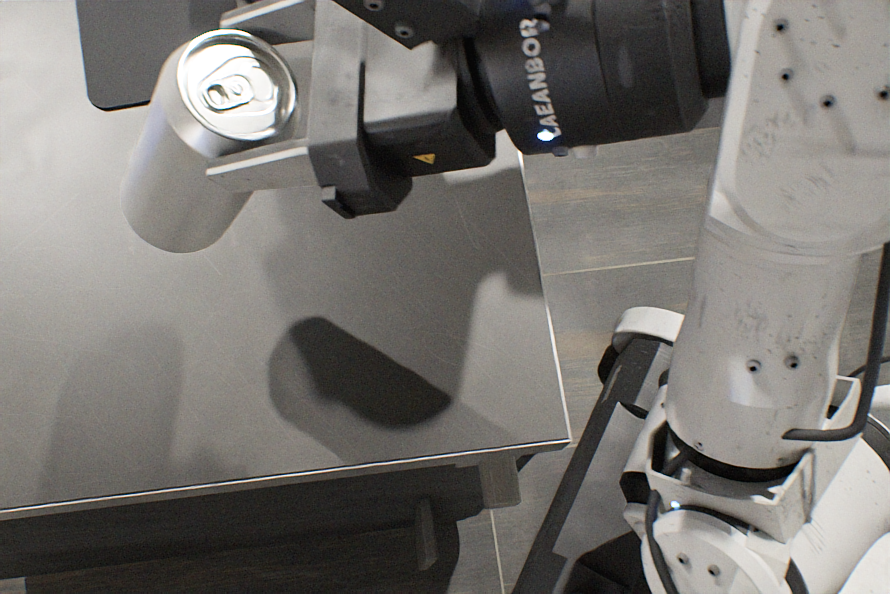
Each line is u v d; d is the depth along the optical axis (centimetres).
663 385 100.4
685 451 43.0
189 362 62.8
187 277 64.8
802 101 30.2
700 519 41.1
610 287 162.9
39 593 144.3
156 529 95.6
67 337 63.2
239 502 82.5
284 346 63.3
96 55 69.9
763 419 40.1
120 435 61.1
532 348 63.7
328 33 38.3
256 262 65.2
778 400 39.5
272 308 64.2
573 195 168.4
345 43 37.8
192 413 61.7
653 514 43.7
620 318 150.1
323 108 37.3
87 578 145.2
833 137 30.6
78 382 62.2
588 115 34.3
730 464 42.3
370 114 36.6
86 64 69.6
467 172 67.9
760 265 36.7
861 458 44.3
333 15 38.5
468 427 61.9
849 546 42.0
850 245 33.2
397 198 39.2
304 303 64.4
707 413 41.3
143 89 69.1
